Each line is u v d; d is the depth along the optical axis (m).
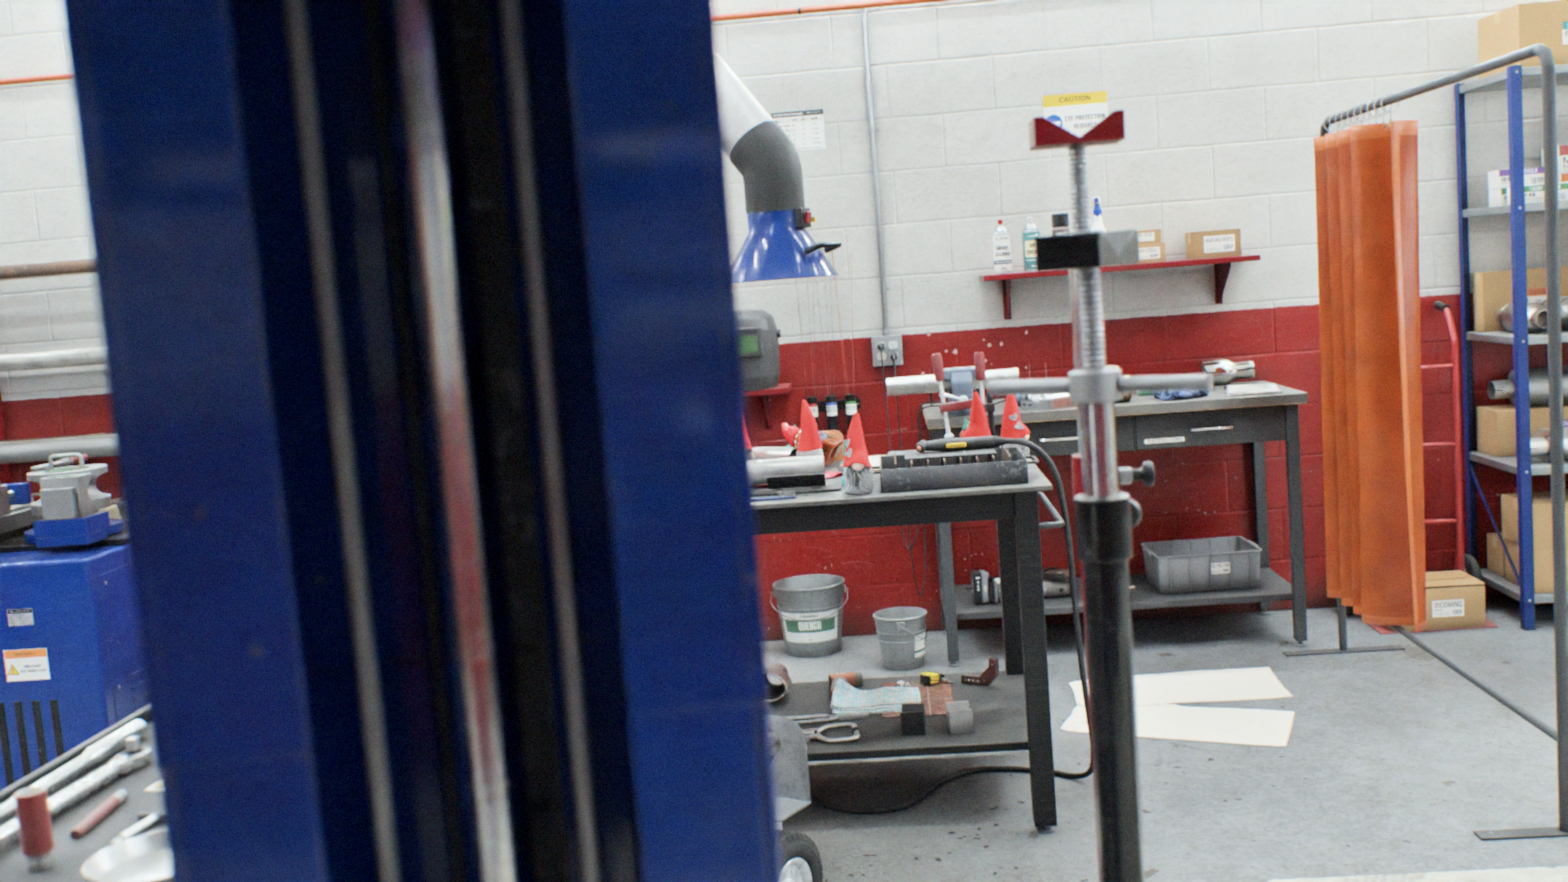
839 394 5.759
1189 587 5.348
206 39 0.687
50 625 3.942
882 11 5.591
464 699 0.806
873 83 5.622
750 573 0.748
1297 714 4.461
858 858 3.616
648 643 0.743
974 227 5.657
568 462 0.910
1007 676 4.310
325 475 0.890
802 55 5.627
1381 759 4.023
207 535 0.707
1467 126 5.504
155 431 0.700
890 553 5.814
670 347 0.731
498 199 0.881
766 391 5.524
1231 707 4.578
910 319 5.710
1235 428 5.132
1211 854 3.478
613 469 0.733
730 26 5.632
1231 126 5.557
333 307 0.737
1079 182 1.830
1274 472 5.687
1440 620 5.267
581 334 0.904
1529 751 3.997
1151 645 5.375
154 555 0.705
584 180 0.718
